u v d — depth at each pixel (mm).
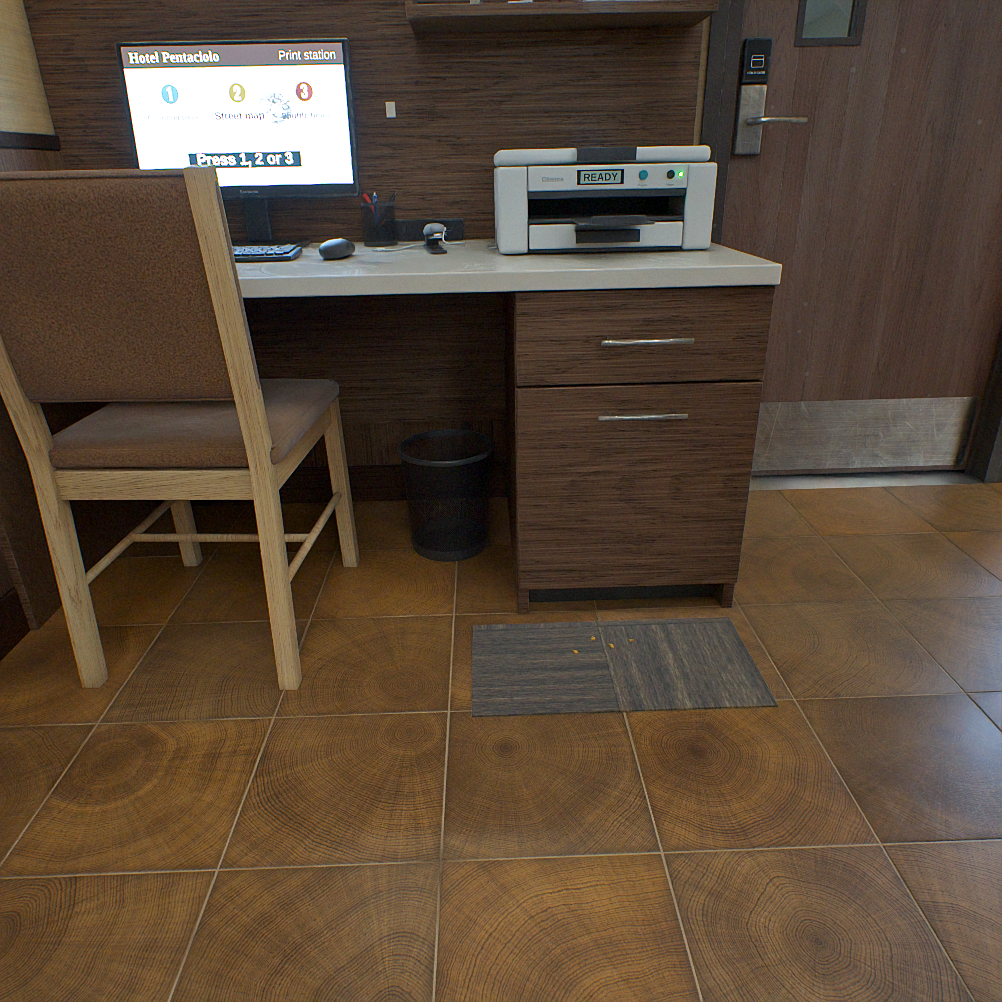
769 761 1220
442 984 897
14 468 1550
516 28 1702
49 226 1071
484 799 1159
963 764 1205
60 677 1463
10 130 1610
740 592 1701
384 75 1748
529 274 1305
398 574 1808
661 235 1510
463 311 1967
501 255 1535
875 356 2154
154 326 1147
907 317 2109
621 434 1446
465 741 1277
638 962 917
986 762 1208
